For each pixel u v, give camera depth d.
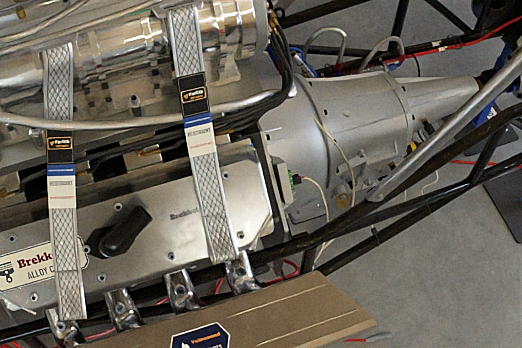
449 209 2.008
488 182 2.062
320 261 1.902
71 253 0.958
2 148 0.965
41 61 0.865
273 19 1.087
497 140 1.349
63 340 1.103
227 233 1.012
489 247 1.929
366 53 1.732
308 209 1.510
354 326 1.015
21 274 0.945
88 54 0.888
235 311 1.027
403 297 1.836
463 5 2.584
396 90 1.484
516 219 1.981
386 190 1.231
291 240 1.276
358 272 1.882
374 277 1.873
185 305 1.145
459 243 1.938
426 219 1.987
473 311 1.807
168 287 1.155
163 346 0.990
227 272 1.183
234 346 0.993
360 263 1.899
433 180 2.071
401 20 1.632
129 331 1.004
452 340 1.757
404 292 1.845
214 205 1.003
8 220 0.982
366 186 1.648
